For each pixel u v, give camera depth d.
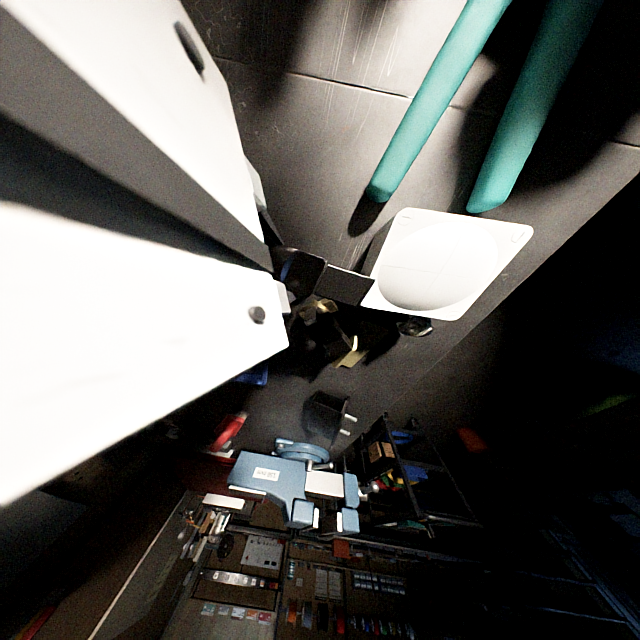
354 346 0.191
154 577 1.042
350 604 2.651
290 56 0.115
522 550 3.498
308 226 0.172
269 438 0.488
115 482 0.551
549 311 1.044
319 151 0.140
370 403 0.339
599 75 0.108
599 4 0.085
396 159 0.124
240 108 0.131
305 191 0.156
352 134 0.133
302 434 0.452
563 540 3.843
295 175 0.150
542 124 0.109
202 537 2.074
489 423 1.790
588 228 0.799
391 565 3.091
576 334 1.114
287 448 0.480
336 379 0.307
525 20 0.100
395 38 0.107
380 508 3.570
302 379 0.316
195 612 2.397
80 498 0.457
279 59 0.116
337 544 2.078
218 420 0.452
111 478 0.531
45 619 0.393
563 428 1.161
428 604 2.787
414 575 3.051
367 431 2.149
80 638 0.631
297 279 0.097
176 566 1.459
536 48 0.097
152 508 0.808
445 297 0.142
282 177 0.152
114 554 0.658
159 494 0.827
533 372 1.334
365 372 0.289
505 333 1.160
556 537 3.964
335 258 0.187
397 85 0.118
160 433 0.506
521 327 1.123
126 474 0.584
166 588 1.395
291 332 0.254
